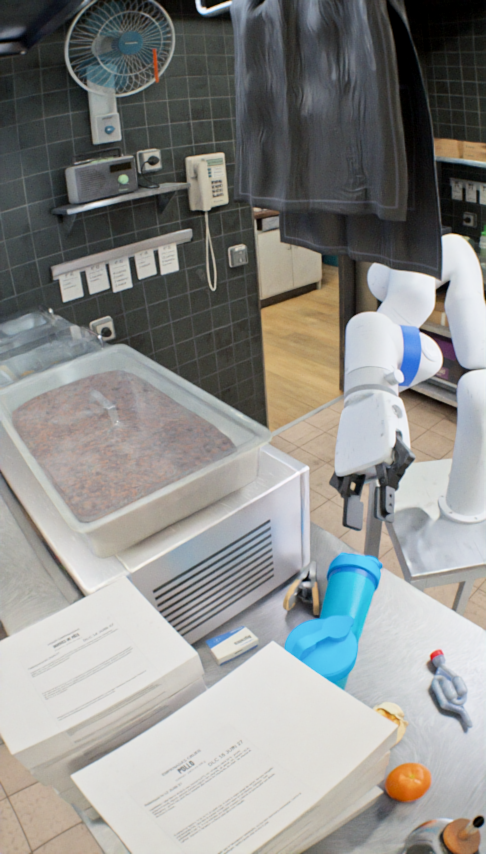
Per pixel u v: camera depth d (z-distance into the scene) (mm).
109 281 1899
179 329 2187
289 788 384
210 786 393
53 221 1664
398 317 877
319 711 461
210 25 1672
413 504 1086
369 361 711
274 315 4700
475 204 2787
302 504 868
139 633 564
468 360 943
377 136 467
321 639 596
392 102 436
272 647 542
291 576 949
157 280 2032
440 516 1044
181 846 332
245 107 594
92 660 531
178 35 1618
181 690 542
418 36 2406
